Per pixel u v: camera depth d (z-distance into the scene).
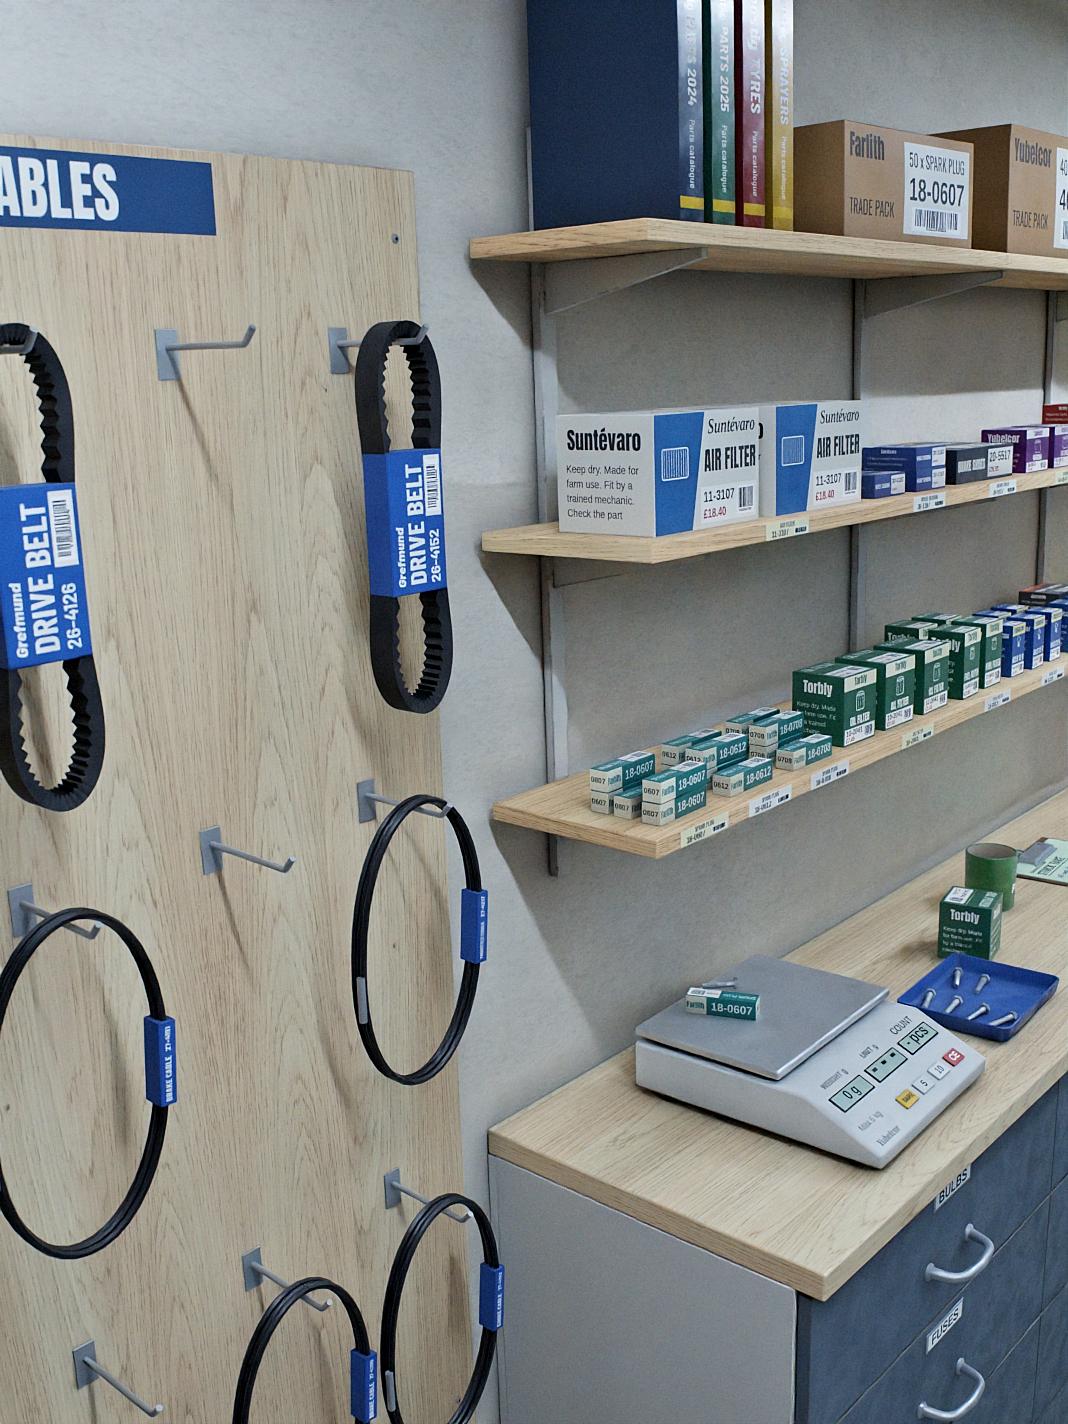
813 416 1.606
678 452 1.432
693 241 1.361
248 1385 1.311
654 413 1.430
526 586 1.614
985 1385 1.819
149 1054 1.192
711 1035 1.701
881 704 1.835
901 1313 1.581
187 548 1.245
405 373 1.405
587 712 1.725
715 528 1.485
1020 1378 1.919
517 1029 1.708
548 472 1.593
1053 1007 1.940
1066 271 2.015
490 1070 1.681
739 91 1.424
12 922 1.164
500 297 1.521
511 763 1.635
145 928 1.265
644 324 1.707
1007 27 2.307
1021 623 2.119
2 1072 1.177
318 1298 1.487
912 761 2.389
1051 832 2.653
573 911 1.758
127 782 1.231
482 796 1.606
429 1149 1.585
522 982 1.703
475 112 1.457
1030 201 1.939
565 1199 1.618
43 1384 1.245
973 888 2.283
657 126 1.369
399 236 1.375
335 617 1.381
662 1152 1.620
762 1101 1.627
